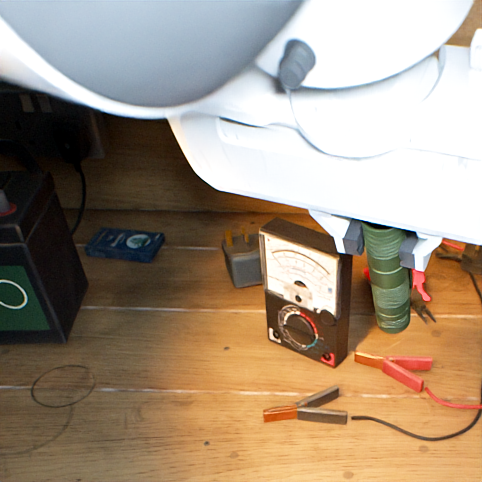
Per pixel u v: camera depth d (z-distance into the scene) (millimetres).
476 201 246
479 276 802
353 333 714
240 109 234
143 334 707
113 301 751
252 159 277
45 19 82
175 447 586
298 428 606
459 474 568
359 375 663
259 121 236
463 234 269
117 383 649
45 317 660
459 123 212
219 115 243
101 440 591
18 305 646
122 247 811
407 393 644
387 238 310
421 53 182
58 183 883
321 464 574
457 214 258
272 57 186
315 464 574
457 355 689
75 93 97
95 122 778
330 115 231
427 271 808
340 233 323
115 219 894
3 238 583
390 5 164
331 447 589
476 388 651
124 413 617
